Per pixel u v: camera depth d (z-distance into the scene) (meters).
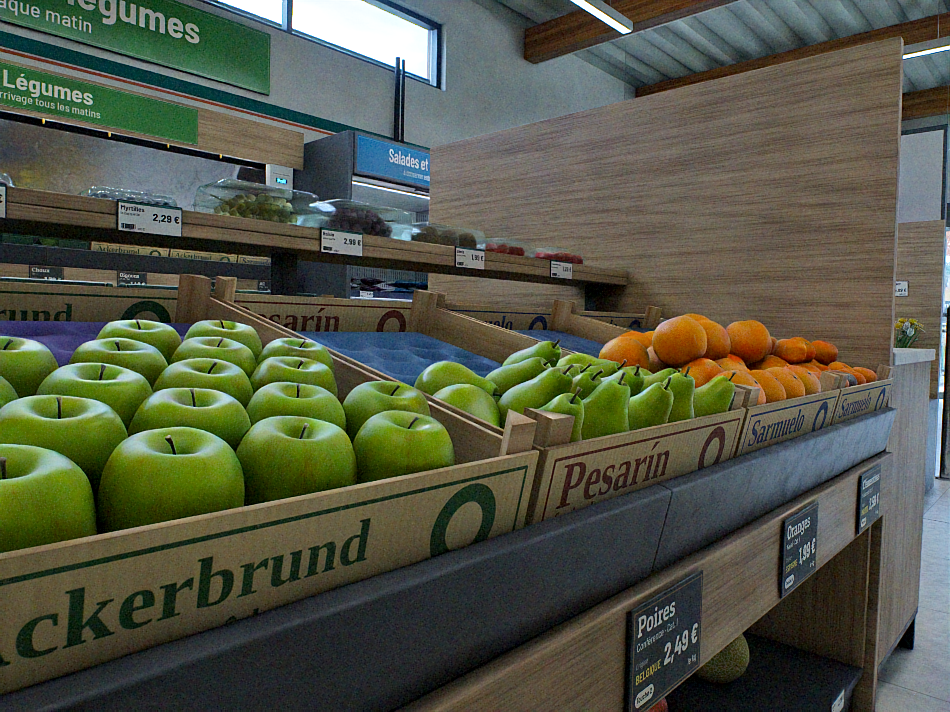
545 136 2.065
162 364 0.519
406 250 1.277
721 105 1.685
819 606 1.518
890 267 1.435
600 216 1.934
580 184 1.980
